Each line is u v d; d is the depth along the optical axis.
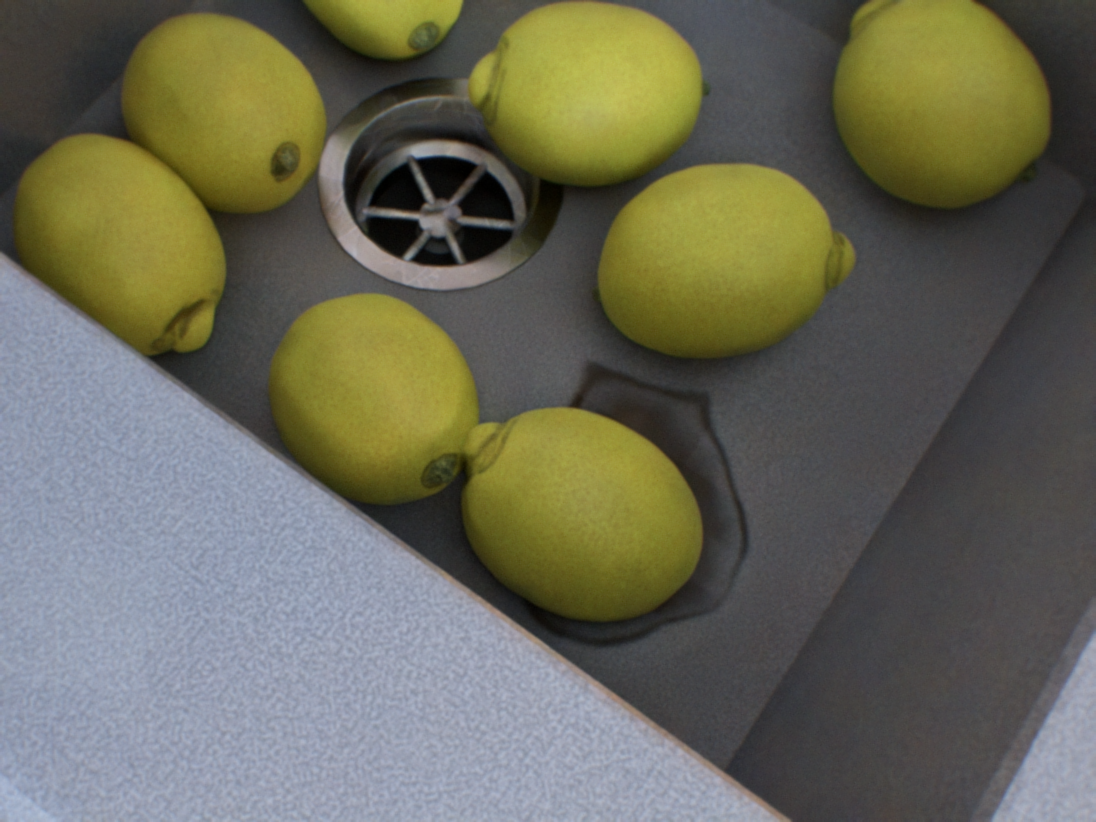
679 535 0.350
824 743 0.309
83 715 0.202
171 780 0.198
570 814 0.197
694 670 0.394
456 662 0.205
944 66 0.391
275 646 0.206
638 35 0.396
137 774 0.198
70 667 0.204
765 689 0.388
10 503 0.214
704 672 0.394
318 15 0.441
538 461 0.342
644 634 0.398
